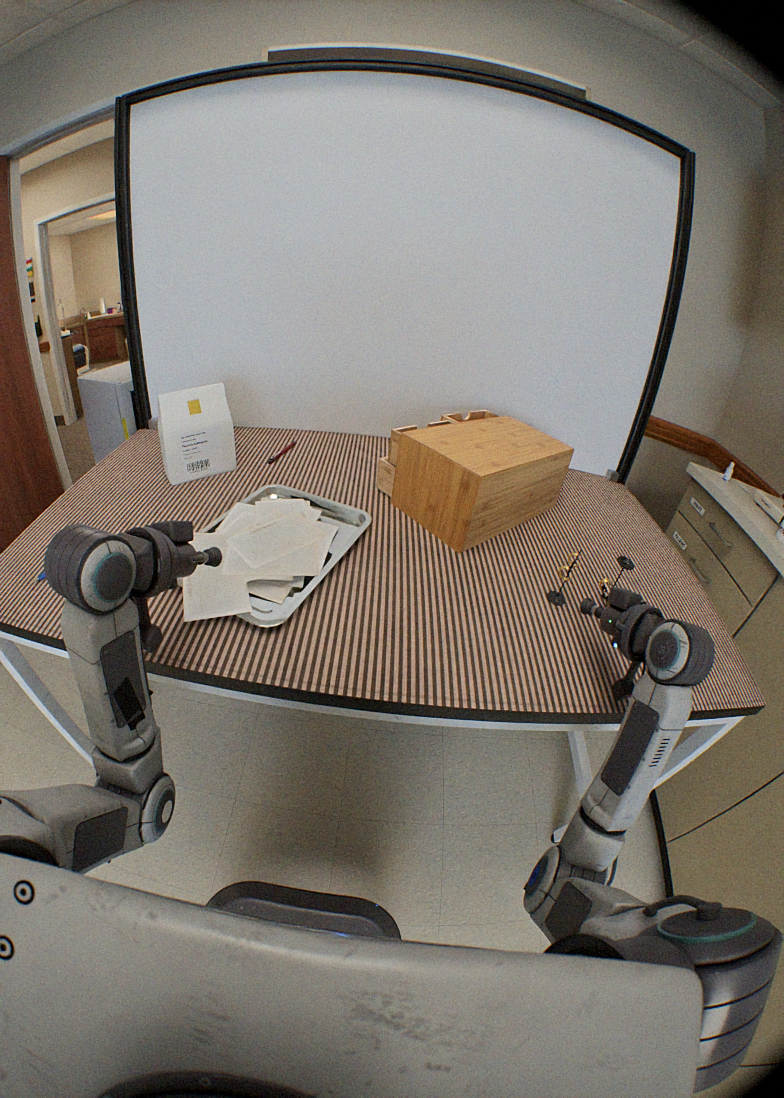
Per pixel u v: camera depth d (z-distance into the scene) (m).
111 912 0.076
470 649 0.493
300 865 0.904
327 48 0.463
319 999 0.063
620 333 0.691
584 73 0.410
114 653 0.333
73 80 0.576
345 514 0.713
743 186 0.419
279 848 0.940
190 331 0.893
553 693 0.436
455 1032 0.052
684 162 0.313
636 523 0.759
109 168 1.849
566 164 0.461
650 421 1.244
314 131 0.529
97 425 1.570
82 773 1.052
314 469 0.858
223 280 0.799
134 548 0.340
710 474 0.832
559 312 0.709
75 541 0.289
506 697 0.436
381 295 0.781
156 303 0.847
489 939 0.705
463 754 1.157
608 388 0.790
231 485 0.800
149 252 0.754
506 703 0.430
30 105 0.616
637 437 0.826
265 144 0.559
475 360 0.839
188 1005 0.058
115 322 5.572
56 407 3.373
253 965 0.070
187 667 0.466
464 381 0.879
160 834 0.408
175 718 1.242
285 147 0.562
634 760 0.307
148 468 0.867
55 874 0.082
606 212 0.508
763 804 0.430
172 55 0.569
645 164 0.378
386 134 0.515
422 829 0.978
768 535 0.584
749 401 0.933
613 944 0.091
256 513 0.694
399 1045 0.051
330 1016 0.059
